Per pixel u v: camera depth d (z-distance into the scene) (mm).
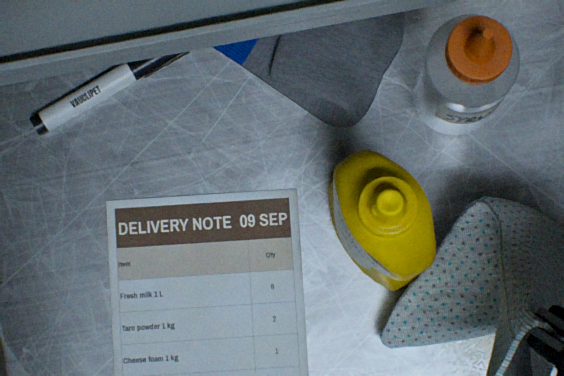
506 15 1238
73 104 1212
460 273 1154
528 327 974
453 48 1058
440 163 1224
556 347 957
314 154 1224
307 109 1227
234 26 765
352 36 1230
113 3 779
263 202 1218
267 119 1228
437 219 1218
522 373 1064
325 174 1222
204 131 1226
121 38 777
